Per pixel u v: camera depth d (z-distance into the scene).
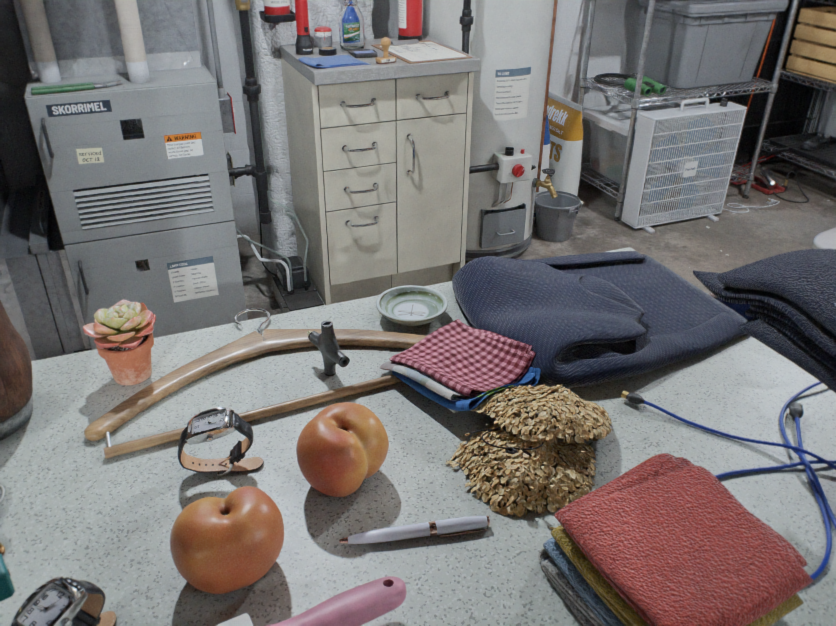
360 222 2.544
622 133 3.364
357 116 2.353
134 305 0.830
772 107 4.066
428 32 2.729
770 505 0.693
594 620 0.573
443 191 2.613
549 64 3.008
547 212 3.230
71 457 0.742
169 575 0.618
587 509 0.578
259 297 2.849
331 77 2.220
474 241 3.027
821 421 0.802
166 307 2.479
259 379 0.861
